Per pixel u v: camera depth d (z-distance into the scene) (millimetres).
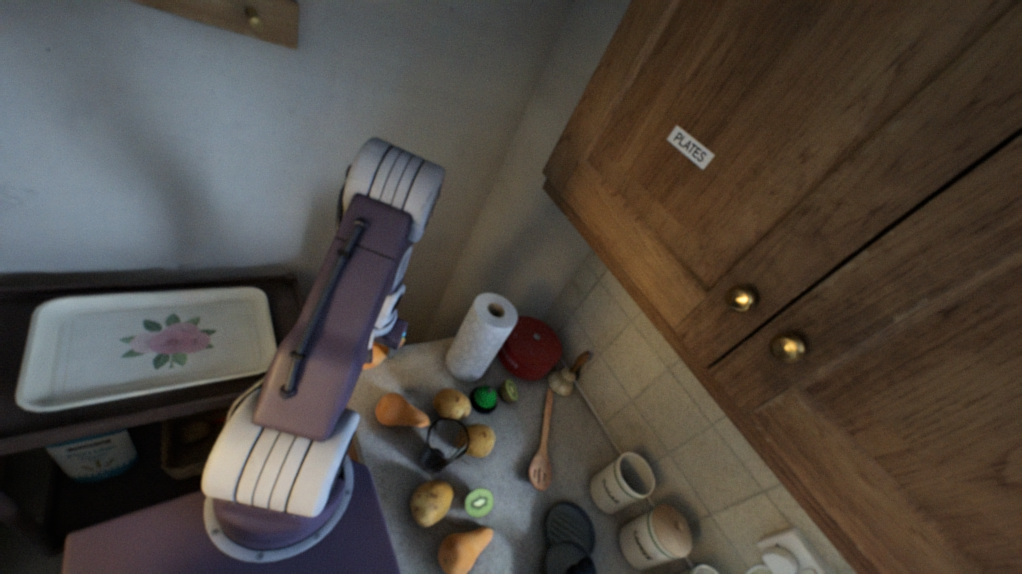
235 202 1039
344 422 380
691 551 918
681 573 806
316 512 359
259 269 1231
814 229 426
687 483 912
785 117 440
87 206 895
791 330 451
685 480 915
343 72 931
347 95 974
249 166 988
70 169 833
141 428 1284
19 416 760
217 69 818
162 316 985
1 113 731
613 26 975
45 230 894
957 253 348
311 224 1200
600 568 826
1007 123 323
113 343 901
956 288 351
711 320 524
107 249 981
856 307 404
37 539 968
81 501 1122
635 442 1020
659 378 949
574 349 1169
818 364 433
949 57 349
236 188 1014
